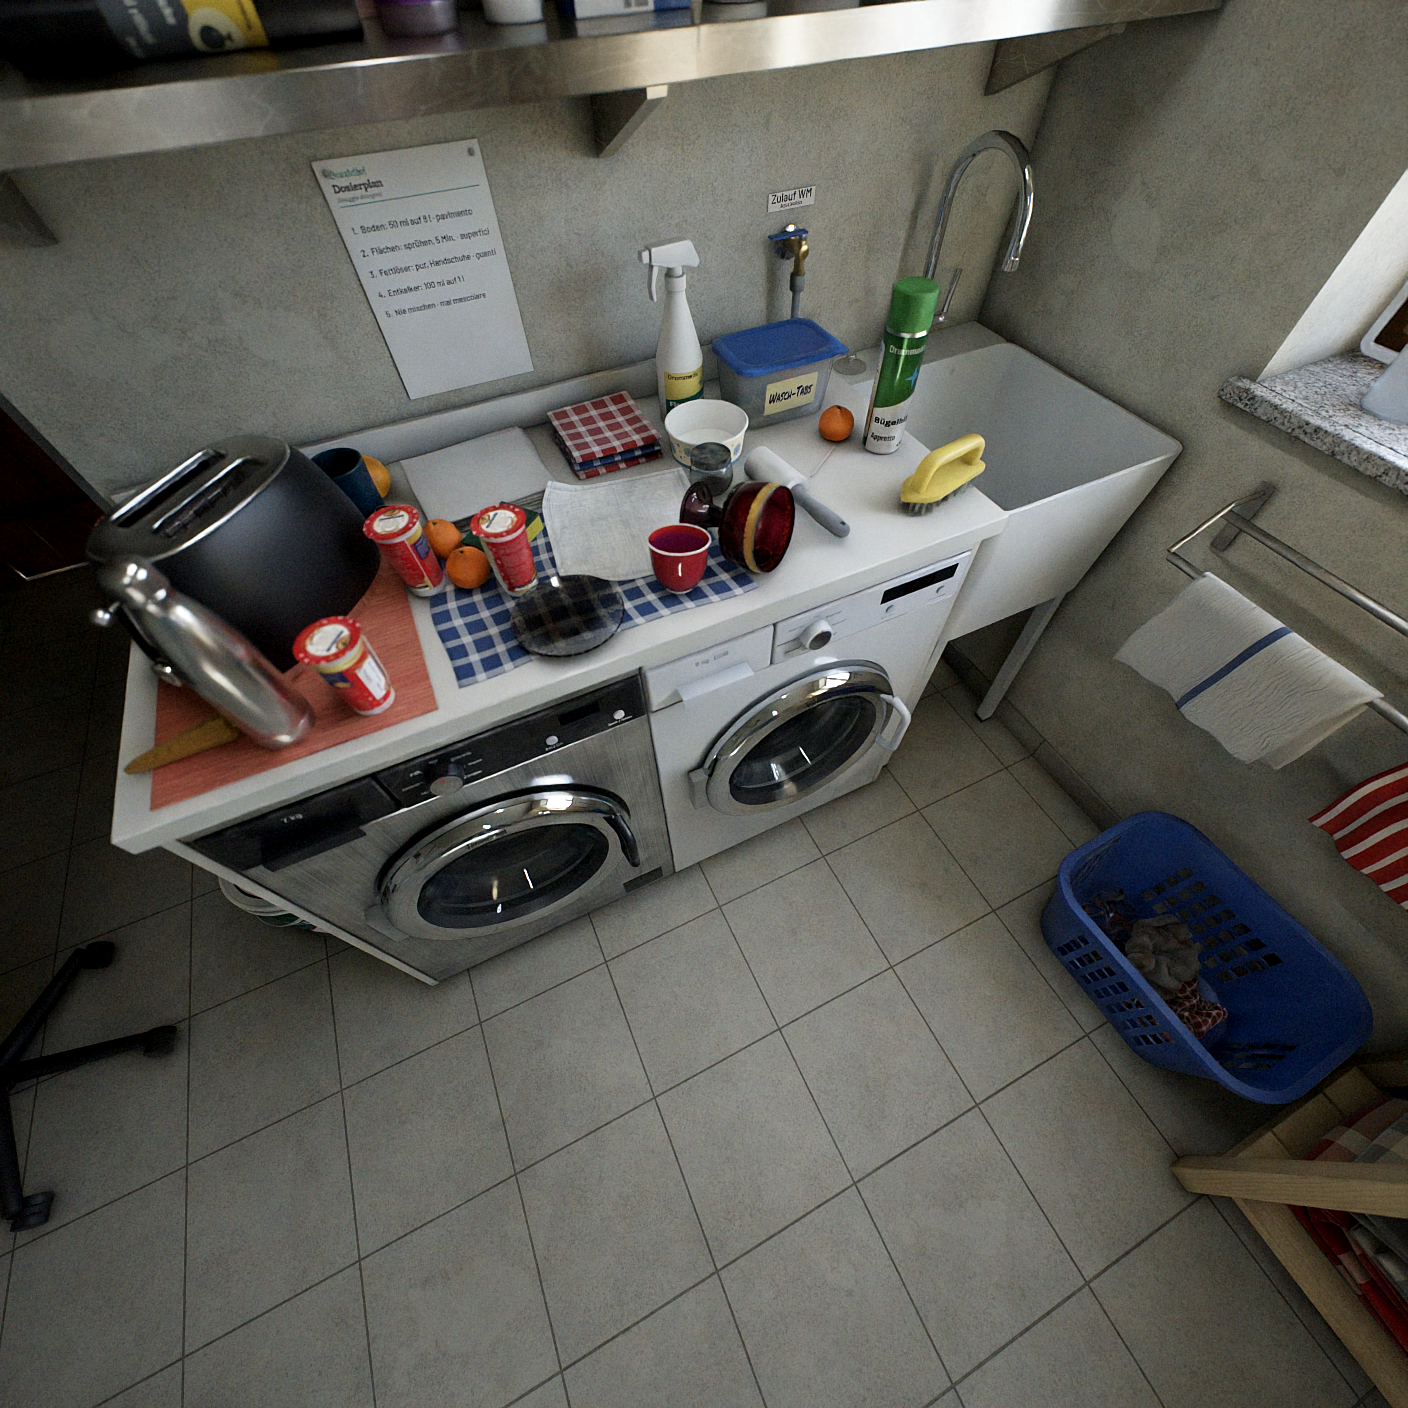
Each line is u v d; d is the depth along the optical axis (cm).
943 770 170.5
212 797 67.9
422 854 91.7
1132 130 98.8
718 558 88.8
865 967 141.1
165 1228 116.7
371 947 113.9
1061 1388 102.3
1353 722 100.9
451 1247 114.2
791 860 156.3
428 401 101.5
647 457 102.7
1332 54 77.1
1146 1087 126.5
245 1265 113.4
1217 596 96.8
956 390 134.2
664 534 83.3
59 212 70.2
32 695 192.7
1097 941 118.5
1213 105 88.9
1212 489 107.2
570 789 103.5
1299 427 91.0
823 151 99.3
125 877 157.4
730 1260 112.4
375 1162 121.9
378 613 83.5
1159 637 107.9
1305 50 79.0
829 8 66.1
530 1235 115.0
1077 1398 101.6
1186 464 109.5
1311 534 96.8
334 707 74.4
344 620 67.6
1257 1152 108.9
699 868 155.6
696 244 101.4
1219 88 87.7
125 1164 122.6
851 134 99.2
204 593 64.6
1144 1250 112.0
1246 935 126.7
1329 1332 105.5
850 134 99.2
